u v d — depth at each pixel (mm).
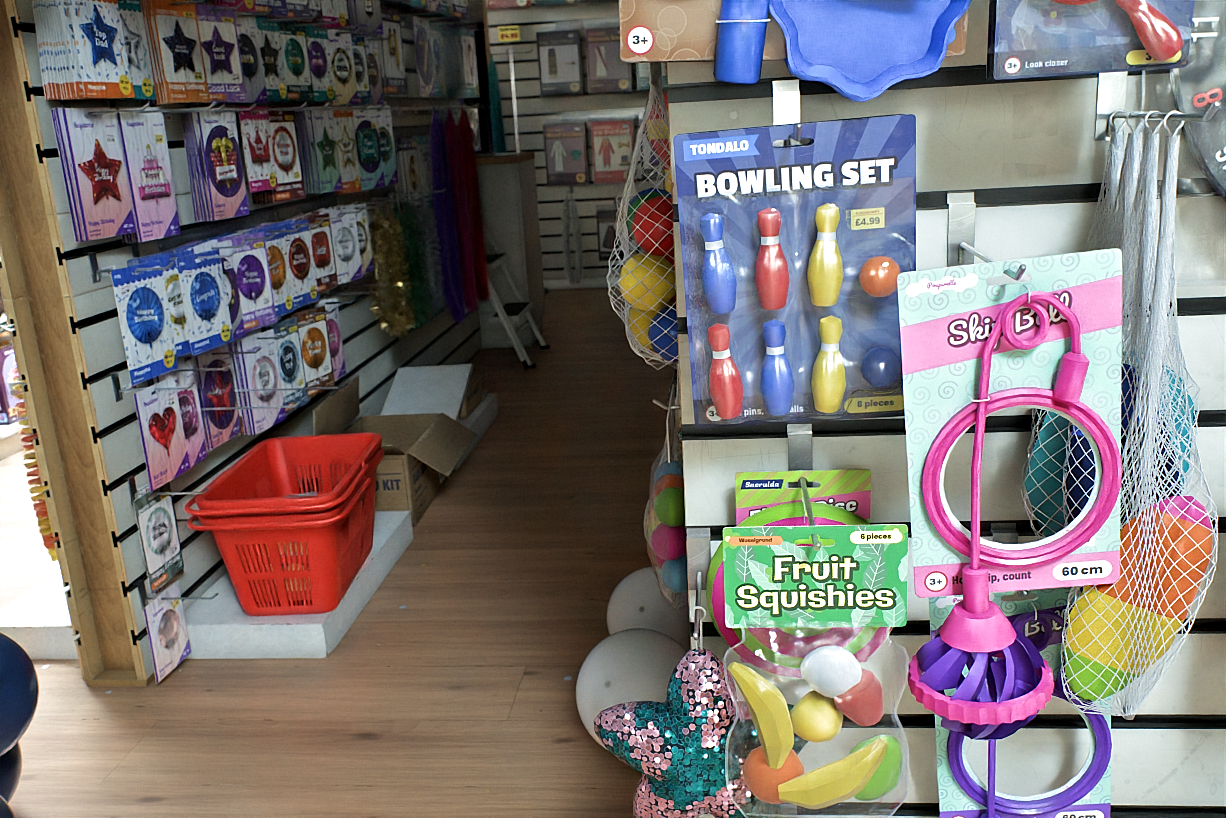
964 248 904
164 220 2074
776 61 902
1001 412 964
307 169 2835
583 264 6492
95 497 2017
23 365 1912
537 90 6242
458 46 4316
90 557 2053
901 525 831
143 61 2018
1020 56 767
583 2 6085
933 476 818
